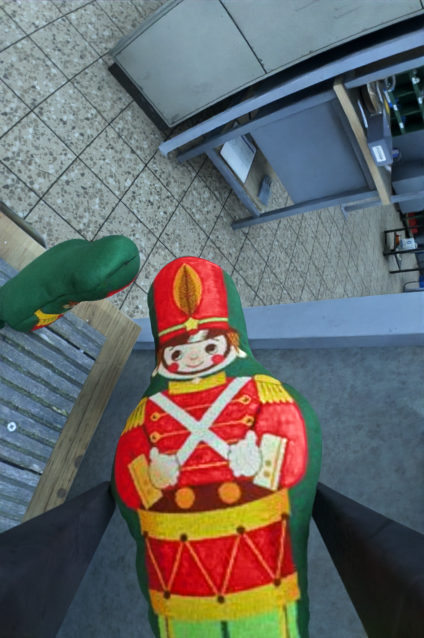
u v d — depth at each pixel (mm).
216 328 129
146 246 1497
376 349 267
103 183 1334
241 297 2011
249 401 108
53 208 1166
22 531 68
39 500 281
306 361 301
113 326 361
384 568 59
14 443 269
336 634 164
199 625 78
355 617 165
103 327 352
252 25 1029
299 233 2657
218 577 83
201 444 101
